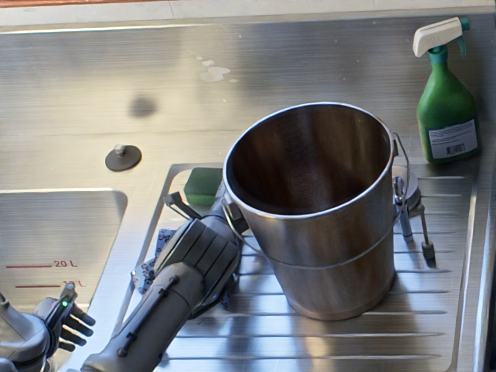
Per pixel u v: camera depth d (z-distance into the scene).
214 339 2.108
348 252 1.986
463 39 2.275
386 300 2.128
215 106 2.428
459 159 2.333
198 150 2.434
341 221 1.927
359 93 2.379
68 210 2.430
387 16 2.256
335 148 2.124
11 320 1.757
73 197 2.407
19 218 2.455
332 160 2.139
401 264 2.182
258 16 2.295
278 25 2.286
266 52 2.330
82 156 2.457
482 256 2.166
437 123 2.266
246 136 2.047
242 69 2.361
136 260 2.246
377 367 2.032
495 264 2.176
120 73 2.390
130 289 2.202
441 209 2.264
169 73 2.381
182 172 2.405
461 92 2.250
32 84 2.425
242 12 2.299
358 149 2.108
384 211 2.000
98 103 2.445
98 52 2.360
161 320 1.649
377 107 2.399
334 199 2.186
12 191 2.411
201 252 1.701
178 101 2.426
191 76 2.382
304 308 2.101
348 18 2.265
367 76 2.350
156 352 1.635
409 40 2.286
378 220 1.992
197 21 2.304
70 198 2.409
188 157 2.423
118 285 2.208
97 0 2.281
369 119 2.051
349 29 2.280
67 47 2.357
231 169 2.015
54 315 1.830
